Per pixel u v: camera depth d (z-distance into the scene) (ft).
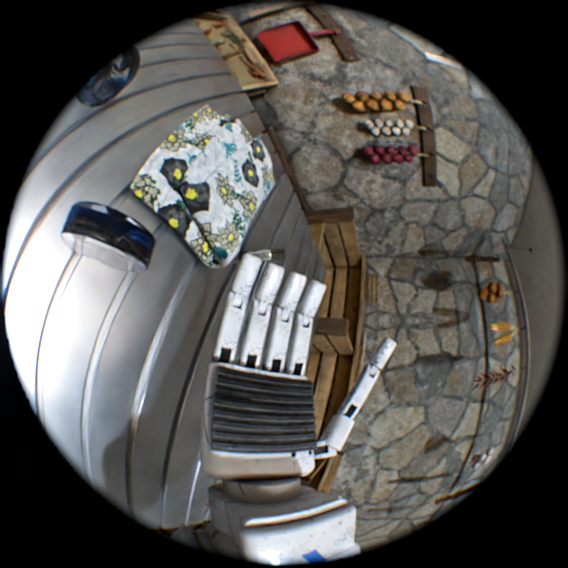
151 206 0.475
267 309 0.506
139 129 0.396
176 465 0.448
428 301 3.730
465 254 3.621
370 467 2.290
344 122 2.280
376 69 1.183
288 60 1.400
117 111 0.247
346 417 0.427
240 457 0.259
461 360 2.667
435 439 2.011
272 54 1.226
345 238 3.987
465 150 1.620
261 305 0.502
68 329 0.249
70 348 0.243
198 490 0.471
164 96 0.393
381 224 3.969
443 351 3.012
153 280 0.538
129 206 0.432
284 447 0.303
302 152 3.016
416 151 2.053
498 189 1.678
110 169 0.332
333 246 4.305
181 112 0.506
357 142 2.541
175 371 0.587
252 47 1.086
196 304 0.707
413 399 2.813
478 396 1.951
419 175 2.607
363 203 3.667
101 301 0.365
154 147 0.459
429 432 2.197
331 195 3.726
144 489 0.230
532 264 1.375
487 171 1.604
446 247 3.750
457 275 3.612
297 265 1.591
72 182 0.230
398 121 1.771
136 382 0.434
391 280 4.440
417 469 1.741
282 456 0.294
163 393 0.520
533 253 1.287
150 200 0.458
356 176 3.158
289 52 1.183
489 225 2.513
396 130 1.917
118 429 0.304
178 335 0.621
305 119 2.404
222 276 0.840
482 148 1.302
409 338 3.553
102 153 0.299
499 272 2.874
